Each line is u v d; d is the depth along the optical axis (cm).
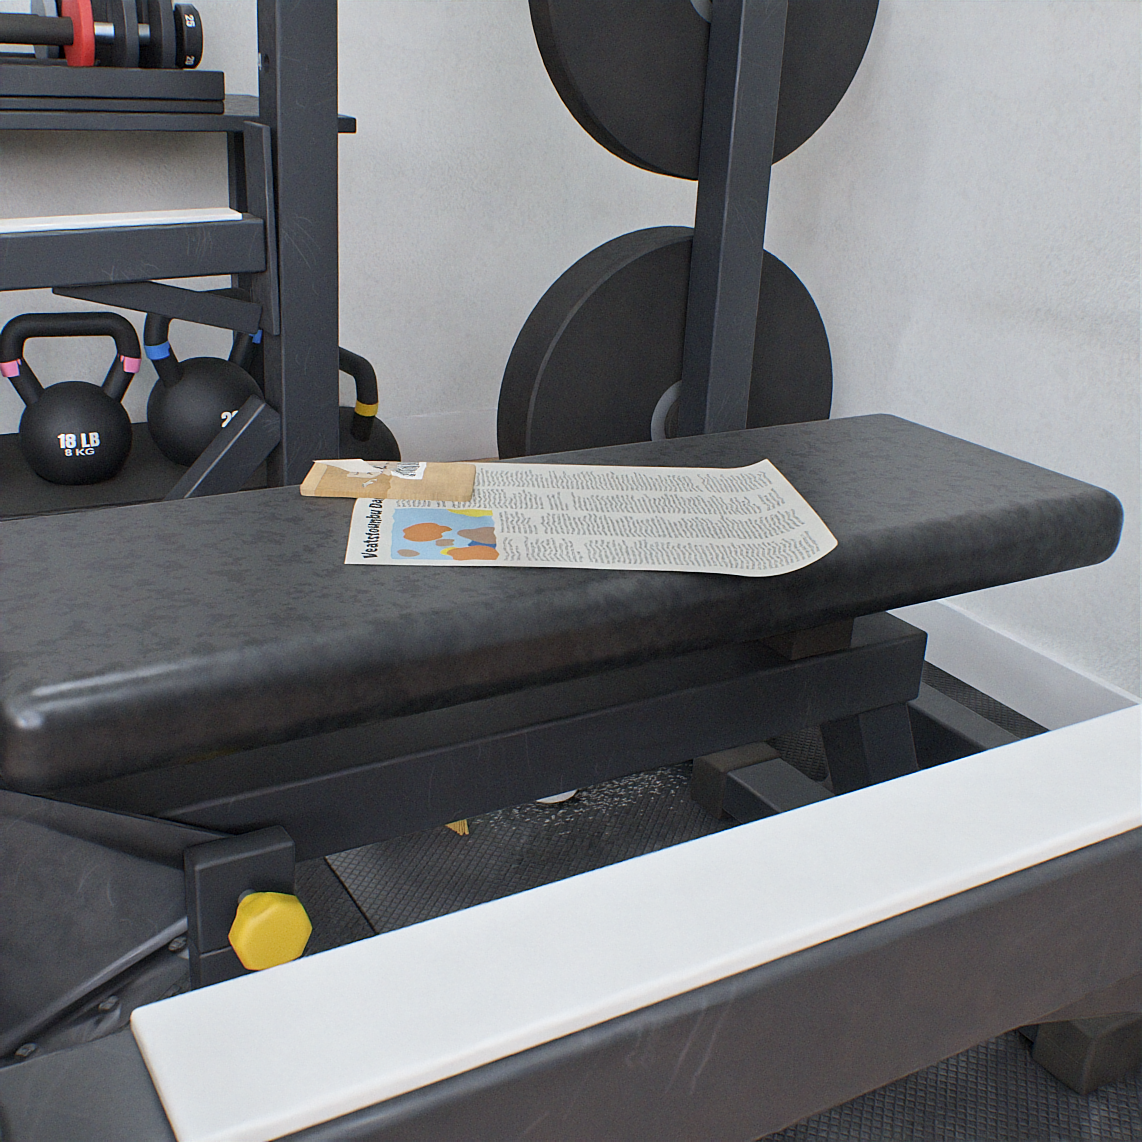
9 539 83.9
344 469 98.6
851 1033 33.7
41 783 66.9
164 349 191.7
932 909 34.0
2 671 68.2
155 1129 26.8
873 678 111.4
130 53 167.5
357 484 95.5
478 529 89.5
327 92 131.6
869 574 92.3
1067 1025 107.2
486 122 238.3
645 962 30.9
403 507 92.8
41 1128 26.7
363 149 229.5
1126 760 39.6
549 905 32.7
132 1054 28.7
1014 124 160.5
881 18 176.5
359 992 29.7
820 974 32.4
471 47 232.6
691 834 139.9
